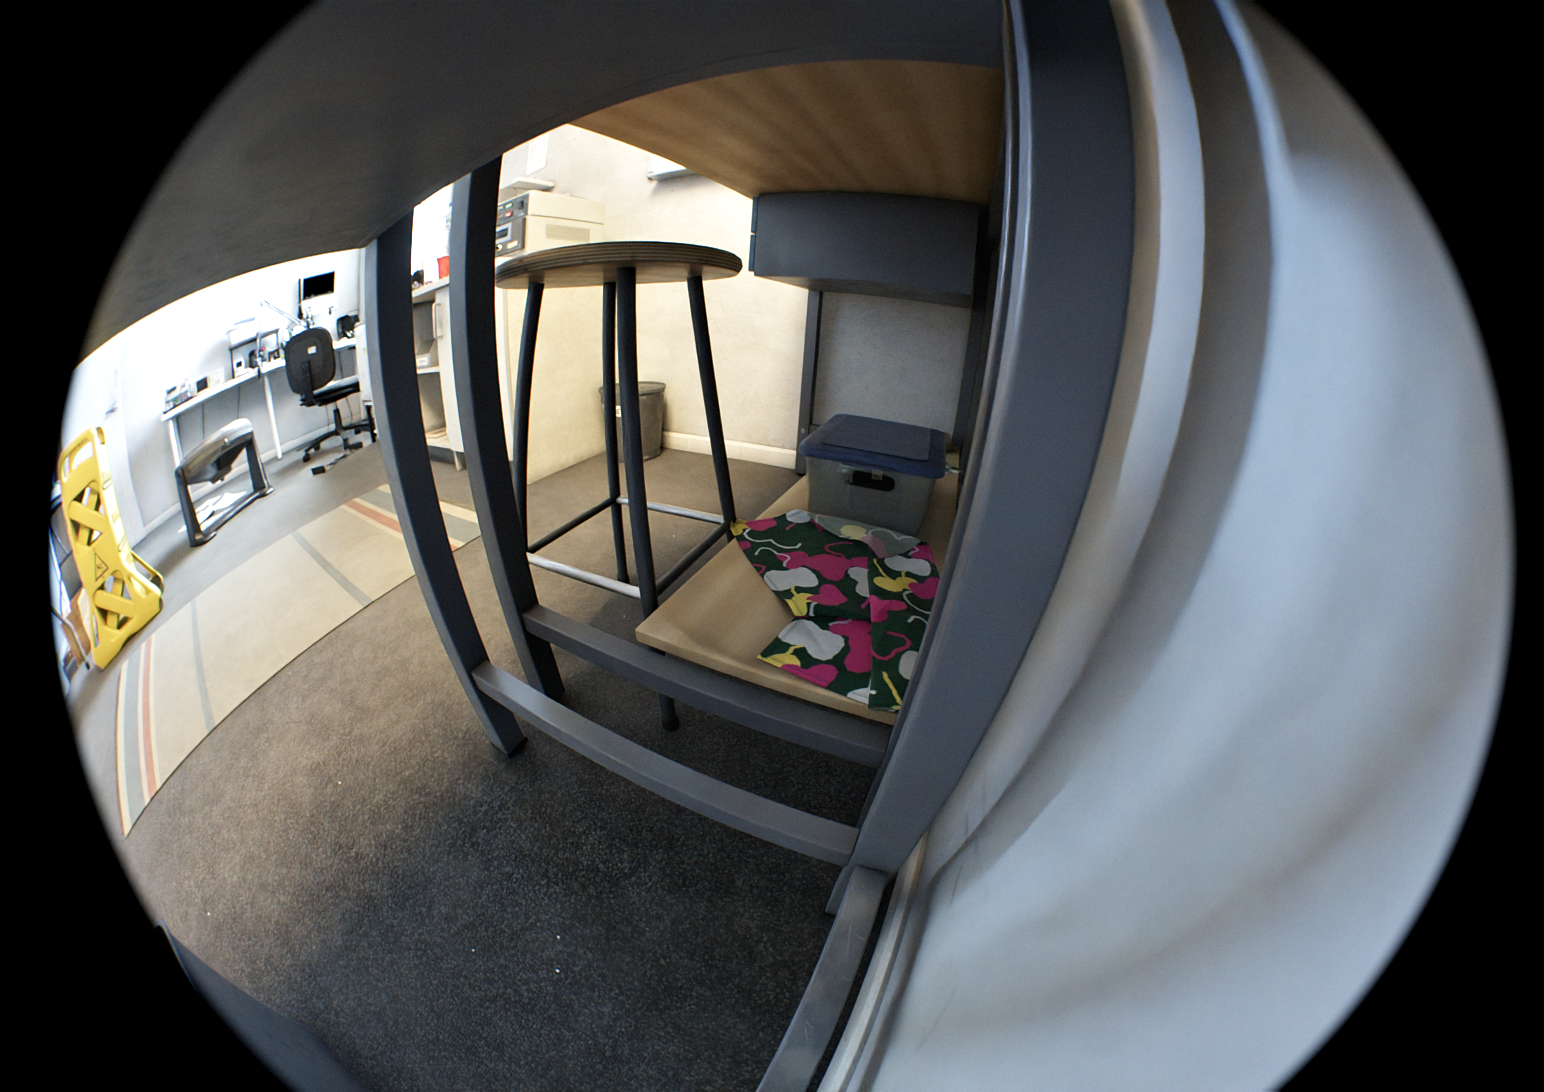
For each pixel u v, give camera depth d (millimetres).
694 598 562
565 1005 258
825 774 572
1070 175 93
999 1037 91
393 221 186
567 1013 251
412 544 366
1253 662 71
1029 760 226
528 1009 240
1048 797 179
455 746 523
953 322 1241
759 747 608
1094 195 94
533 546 631
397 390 296
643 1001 284
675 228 1387
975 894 212
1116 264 103
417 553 368
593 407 1621
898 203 736
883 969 294
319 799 354
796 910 399
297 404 2082
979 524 164
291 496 1296
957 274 769
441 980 229
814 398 1481
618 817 484
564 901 370
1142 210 144
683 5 58
